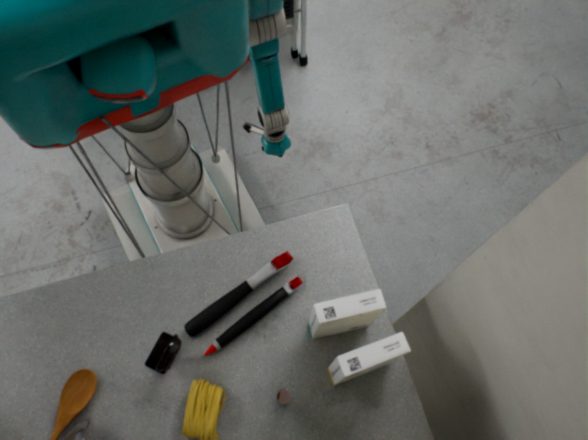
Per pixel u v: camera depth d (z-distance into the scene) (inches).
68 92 33.93
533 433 29.32
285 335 34.99
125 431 32.82
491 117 83.32
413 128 82.34
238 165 79.39
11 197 76.62
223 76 38.52
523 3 90.92
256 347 34.68
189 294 35.76
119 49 31.88
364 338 35.09
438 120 82.92
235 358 34.42
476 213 77.78
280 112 54.66
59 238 74.75
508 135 82.31
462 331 34.88
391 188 78.79
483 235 76.65
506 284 27.77
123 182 77.91
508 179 79.78
